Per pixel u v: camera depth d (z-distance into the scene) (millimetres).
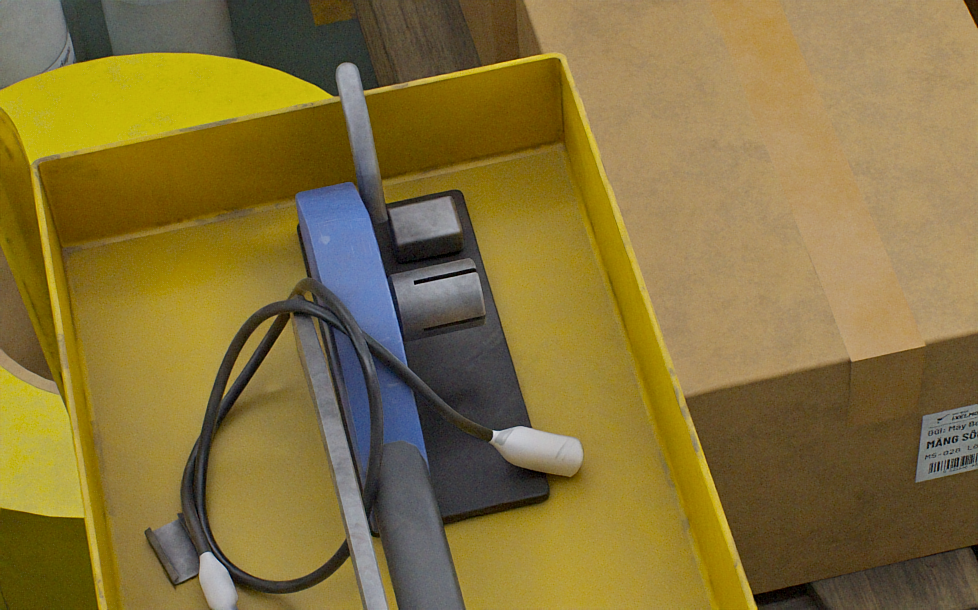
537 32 1840
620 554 1048
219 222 1170
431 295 1058
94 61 1875
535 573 1045
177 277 1151
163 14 2147
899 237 1705
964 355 1670
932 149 1751
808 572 1826
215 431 1094
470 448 1077
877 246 1701
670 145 1766
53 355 1230
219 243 1162
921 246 1699
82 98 1853
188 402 1108
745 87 1795
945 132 1760
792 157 1753
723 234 1715
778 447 1700
